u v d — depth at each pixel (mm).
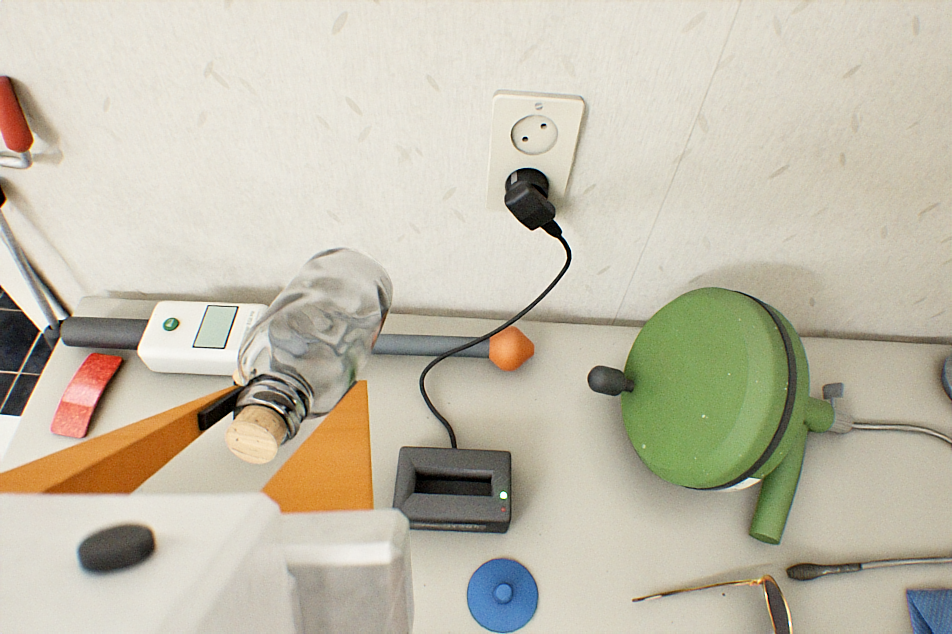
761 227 538
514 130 451
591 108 439
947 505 527
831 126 441
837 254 565
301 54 405
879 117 431
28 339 1387
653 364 500
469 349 567
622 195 511
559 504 509
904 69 395
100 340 545
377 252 579
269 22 384
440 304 648
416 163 486
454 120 451
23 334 1395
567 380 589
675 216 530
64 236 563
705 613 459
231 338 542
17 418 1250
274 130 460
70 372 552
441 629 441
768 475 505
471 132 460
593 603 460
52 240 568
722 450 416
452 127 456
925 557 487
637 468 535
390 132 461
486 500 467
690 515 510
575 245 565
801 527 508
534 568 474
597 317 662
